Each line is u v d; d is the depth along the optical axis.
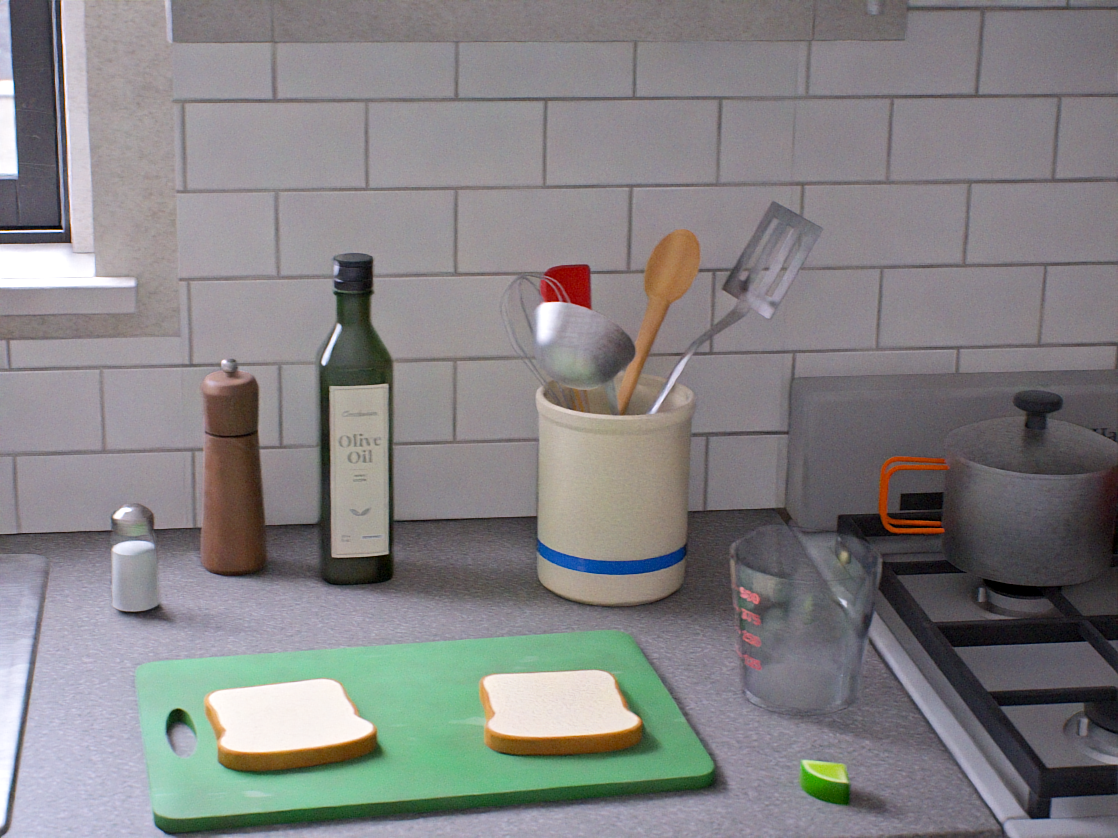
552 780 1.571
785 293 1.909
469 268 2.019
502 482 2.083
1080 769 1.560
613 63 1.984
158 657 1.783
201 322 1.998
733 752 1.643
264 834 1.513
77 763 1.607
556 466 1.880
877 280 2.078
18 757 1.608
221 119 1.949
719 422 2.097
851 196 2.051
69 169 2.037
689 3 1.661
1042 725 1.724
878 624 1.873
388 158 1.980
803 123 2.025
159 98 1.945
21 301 1.948
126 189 1.963
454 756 1.603
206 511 1.941
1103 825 1.547
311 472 2.054
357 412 1.884
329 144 1.969
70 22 1.998
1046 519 1.856
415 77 1.962
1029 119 2.054
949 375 2.092
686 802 1.568
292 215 1.982
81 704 1.699
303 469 2.052
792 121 2.023
